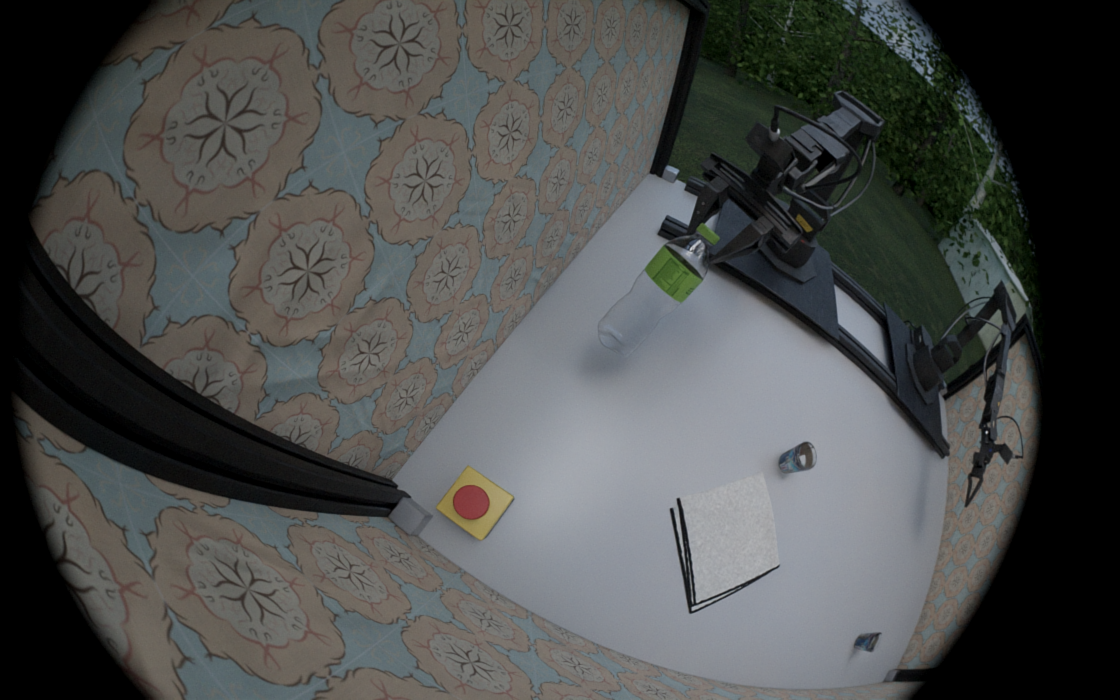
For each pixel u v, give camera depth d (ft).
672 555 1.160
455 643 0.502
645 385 1.580
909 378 1.427
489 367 1.615
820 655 0.657
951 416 1.231
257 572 0.289
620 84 1.138
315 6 0.186
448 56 0.458
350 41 0.286
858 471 1.255
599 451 1.413
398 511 1.148
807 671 0.620
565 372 1.609
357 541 0.717
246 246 0.368
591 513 1.273
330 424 0.785
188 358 0.334
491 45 0.512
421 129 0.547
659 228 2.215
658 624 0.992
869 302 1.875
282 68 0.233
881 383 1.522
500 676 0.437
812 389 1.563
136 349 0.224
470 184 0.796
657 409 1.515
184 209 0.233
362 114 0.413
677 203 2.420
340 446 0.870
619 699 0.477
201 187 0.243
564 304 1.820
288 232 0.432
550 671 0.555
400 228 0.677
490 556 1.173
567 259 1.898
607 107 1.182
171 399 0.265
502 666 0.489
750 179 0.900
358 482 0.850
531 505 1.290
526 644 0.686
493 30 0.479
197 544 0.216
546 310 1.796
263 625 0.200
